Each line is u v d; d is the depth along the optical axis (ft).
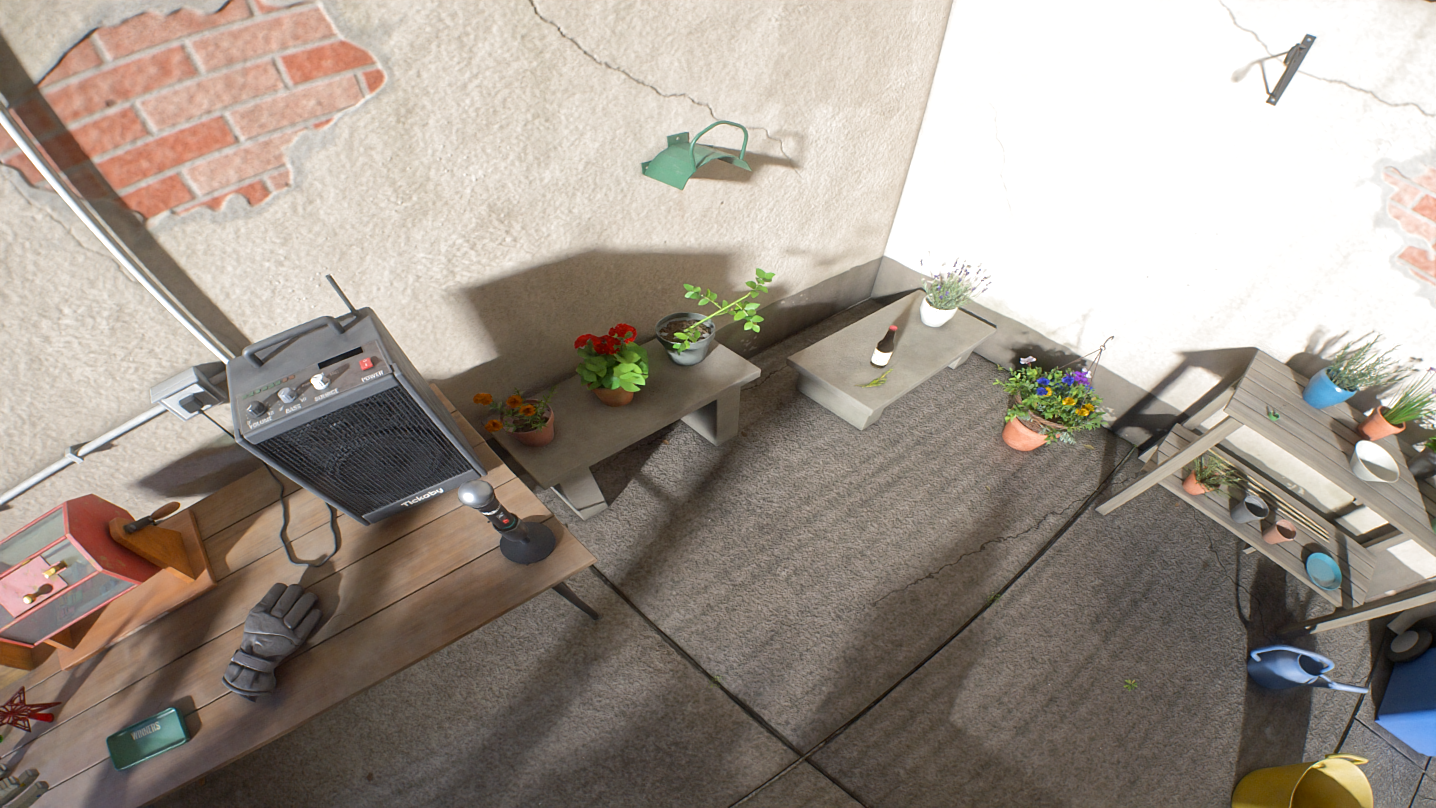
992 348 7.601
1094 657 4.822
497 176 3.471
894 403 7.172
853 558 5.694
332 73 2.281
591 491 5.552
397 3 2.166
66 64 1.387
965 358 7.569
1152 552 5.614
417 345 4.151
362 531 3.343
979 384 7.428
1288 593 5.092
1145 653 4.797
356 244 3.196
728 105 4.140
